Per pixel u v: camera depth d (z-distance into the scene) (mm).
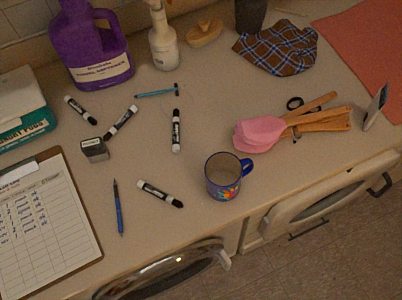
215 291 1644
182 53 1067
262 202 870
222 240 1314
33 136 936
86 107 998
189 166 915
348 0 1136
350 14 1105
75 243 836
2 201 884
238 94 1001
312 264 1681
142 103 998
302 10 1124
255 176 898
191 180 899
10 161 935
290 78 1018
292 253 1705
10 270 815
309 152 921
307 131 916
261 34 1080
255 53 1046
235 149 931
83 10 808
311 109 924
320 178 893
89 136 959
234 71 1034
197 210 866
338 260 1686
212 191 832
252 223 1253
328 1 1137
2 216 868
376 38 1065
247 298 1628
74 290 798
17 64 1019
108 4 1000
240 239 1504
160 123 970
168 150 935
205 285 1656
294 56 996
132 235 846
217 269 1684
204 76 1030
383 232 1734
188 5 1109
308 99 988
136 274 1051
